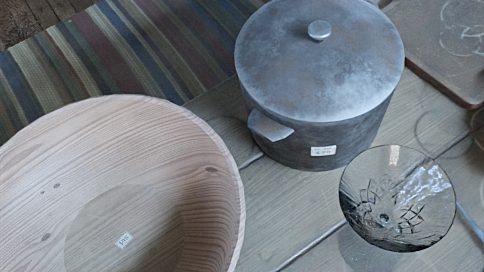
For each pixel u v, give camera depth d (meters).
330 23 0.550
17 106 1.480
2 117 1.462
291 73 0.519
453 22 0.736
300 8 0.566
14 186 0.582
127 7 1.668
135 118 0.610
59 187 0.612
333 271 0.575
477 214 0.600
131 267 0.579
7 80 1.534
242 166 0.654
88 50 1.578
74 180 0.620
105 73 1.525
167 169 0.621
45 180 0.605
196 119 0.565
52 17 1.672
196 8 1.646
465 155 0.641
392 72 0.527
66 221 0.610
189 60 1.531
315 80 0.512
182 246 0.589
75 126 0.606
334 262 0.580
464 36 0.721
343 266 0.577
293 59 0.527
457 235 0.588
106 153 0.628
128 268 0.579
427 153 0.646
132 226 0.606
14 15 1.688
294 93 0.513
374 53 0.528
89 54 1.569
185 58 1.537
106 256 0.588
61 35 1.620
